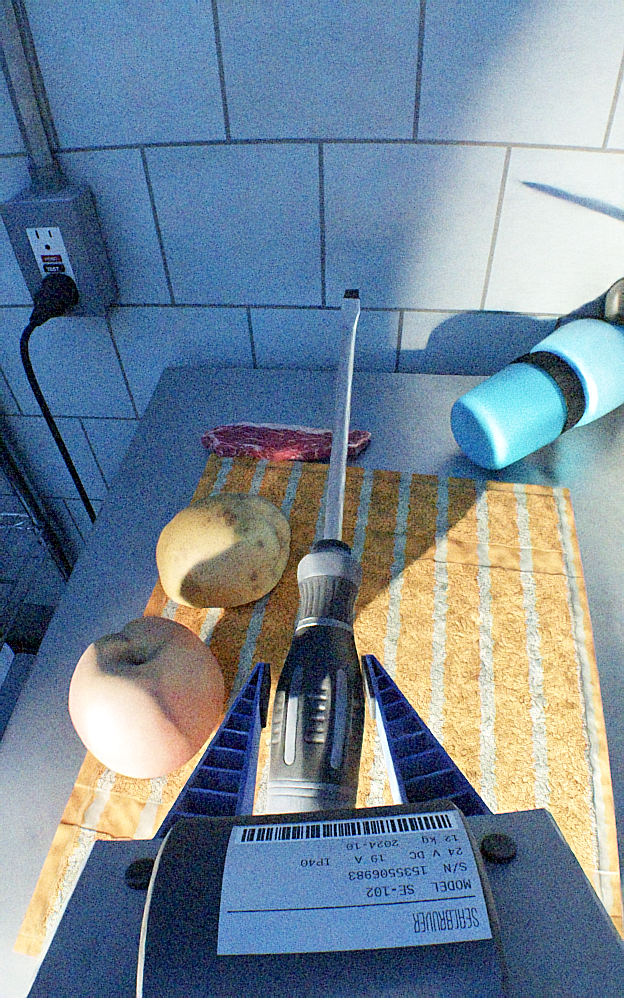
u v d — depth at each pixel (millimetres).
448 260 534
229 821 85
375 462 483
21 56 422
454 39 406
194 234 540
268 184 501
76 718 275
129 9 408
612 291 516
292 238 534
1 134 483
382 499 449
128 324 618
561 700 336
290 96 447
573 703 334
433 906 67
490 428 430
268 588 360
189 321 609
